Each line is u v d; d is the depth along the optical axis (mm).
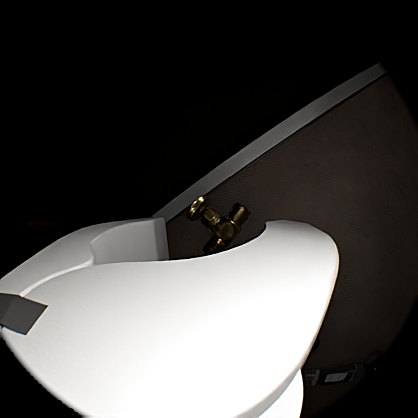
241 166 236
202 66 1161
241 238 234
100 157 1494
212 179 250
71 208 1644
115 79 1518
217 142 1104
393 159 158
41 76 2855
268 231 65
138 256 92
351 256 181
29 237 2155
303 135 207
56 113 2002
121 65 1510
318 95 873
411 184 145
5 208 3028
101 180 1471
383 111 158
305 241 54
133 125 1364
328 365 175
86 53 1912
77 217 1595
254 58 1018
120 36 1614
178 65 1240
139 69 1399
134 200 1289
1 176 3541
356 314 171
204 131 1138
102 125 1509
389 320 146
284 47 935
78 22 2620
